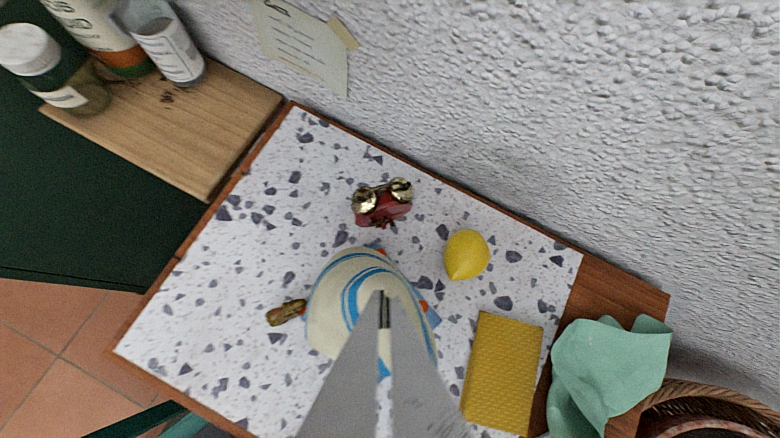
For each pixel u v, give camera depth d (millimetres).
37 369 1034
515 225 460
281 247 428
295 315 387
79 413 1011
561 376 379
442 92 349
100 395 1028
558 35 241
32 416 1001
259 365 389
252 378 384
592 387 387
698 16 193
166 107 495
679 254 393
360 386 102
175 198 885
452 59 306
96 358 1054
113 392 1032
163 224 892
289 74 466
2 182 518
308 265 424
